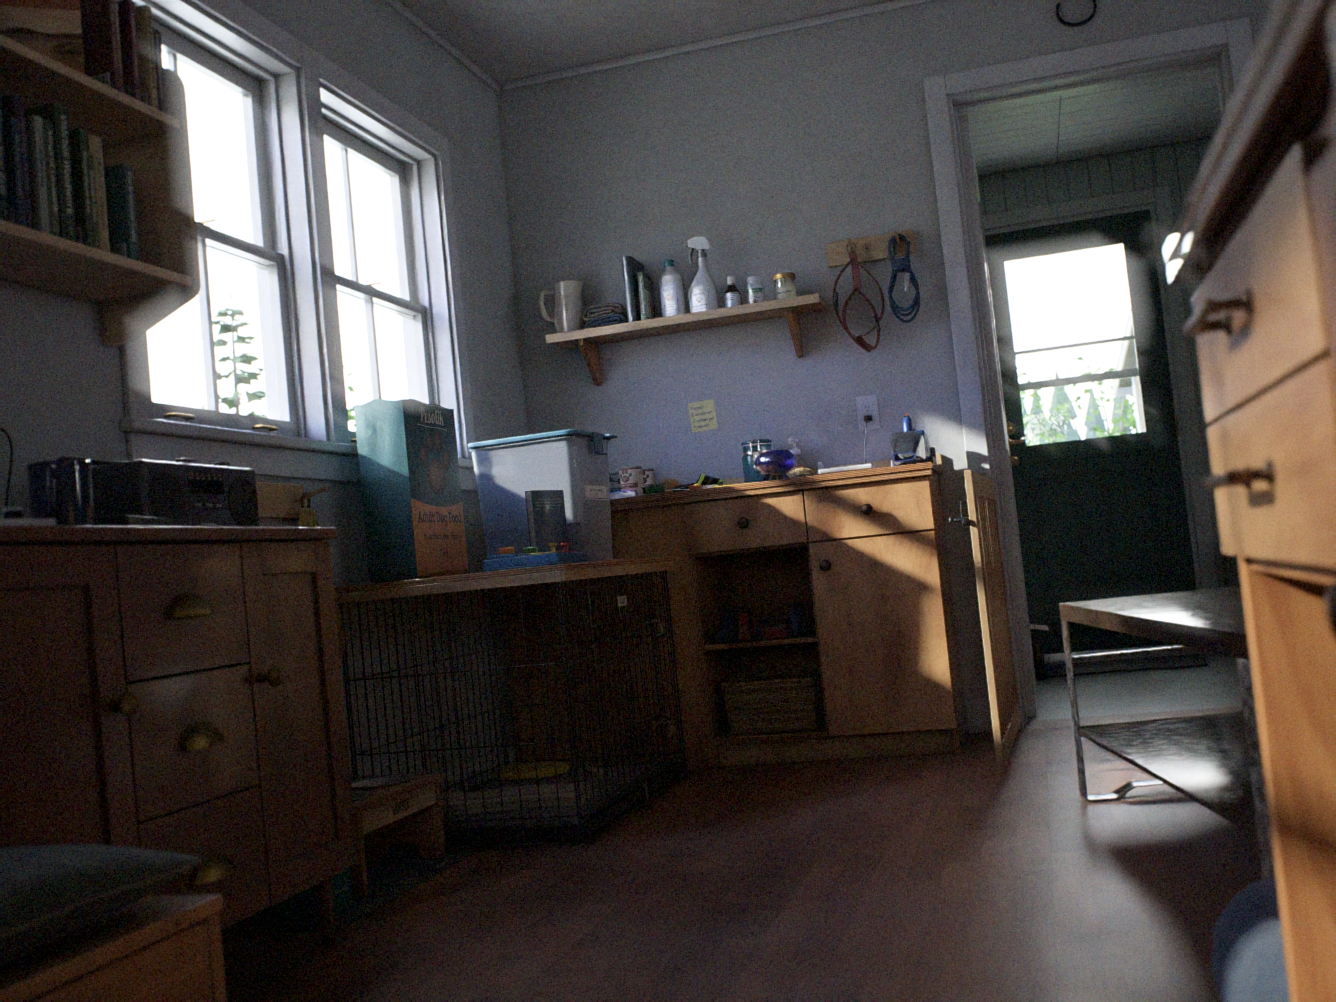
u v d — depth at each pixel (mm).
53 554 1714
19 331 2258
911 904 2216
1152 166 5904
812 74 4304
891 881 2382
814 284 4286
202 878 1910
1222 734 2634
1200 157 5849
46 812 1660
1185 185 5864
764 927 2168
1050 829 2665
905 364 4200
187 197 2419
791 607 3911
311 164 3269
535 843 3000
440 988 2010
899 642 3747
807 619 4108
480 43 4243
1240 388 941
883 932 2071
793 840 2812
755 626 4085
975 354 4125
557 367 4522
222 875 1937
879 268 4230
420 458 3229
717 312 4168
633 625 3982
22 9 2202
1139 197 5902
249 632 2120
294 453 3048
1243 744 2496
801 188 4305
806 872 2516
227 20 2975
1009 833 2668
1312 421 719
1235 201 891
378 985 2057
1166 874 2235
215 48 3057
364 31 3667
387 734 3108
